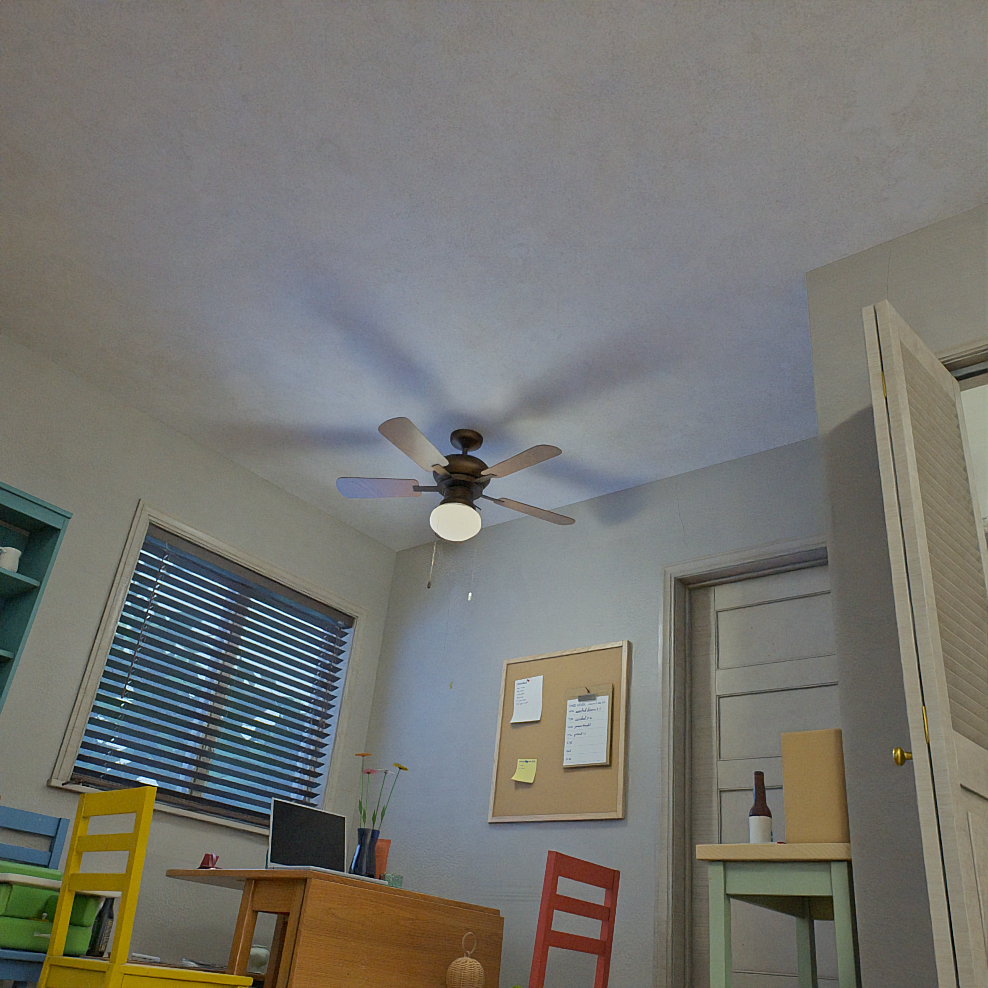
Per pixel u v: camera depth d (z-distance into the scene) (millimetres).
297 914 2766
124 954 2334
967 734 1825
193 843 3704
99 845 2565
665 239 2804
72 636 3515
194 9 2279
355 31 2290
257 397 3798
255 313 3313
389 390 3660
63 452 3659
